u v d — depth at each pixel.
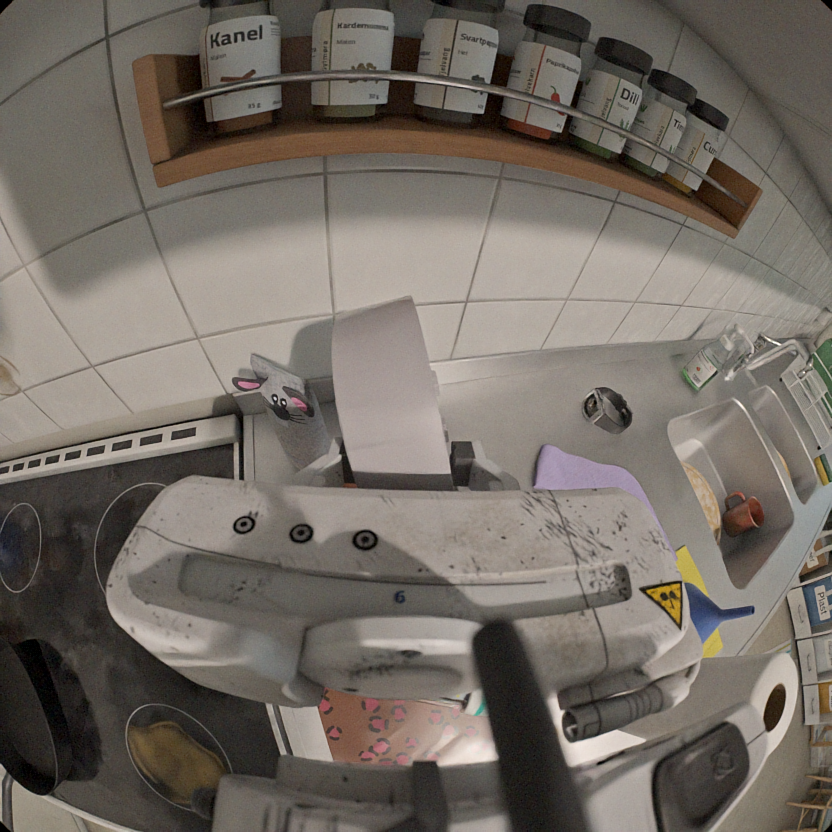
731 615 0.238
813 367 0.742
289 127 0.130
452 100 0.133
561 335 0.468
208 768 0.180
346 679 0.077
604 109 0.143
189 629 0.057
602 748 0.230
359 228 0.258
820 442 0.555
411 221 0.265
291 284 0.286
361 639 0.061
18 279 0.142
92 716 0.163
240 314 0.295
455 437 0.445
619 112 0.140
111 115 0.098
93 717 0.163
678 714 0.147
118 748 0.152
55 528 0.281
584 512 0.112
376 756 0.227
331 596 0.084
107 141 0.112
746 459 0.580
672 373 0.589
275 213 0.223
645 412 0.515
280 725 0.237
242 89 0.091
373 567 0.091
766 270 0.421
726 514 0.588
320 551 0.094
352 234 0.261
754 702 0.091
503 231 0.294
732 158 0.212
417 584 0.089
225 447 0.396
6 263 0.122
